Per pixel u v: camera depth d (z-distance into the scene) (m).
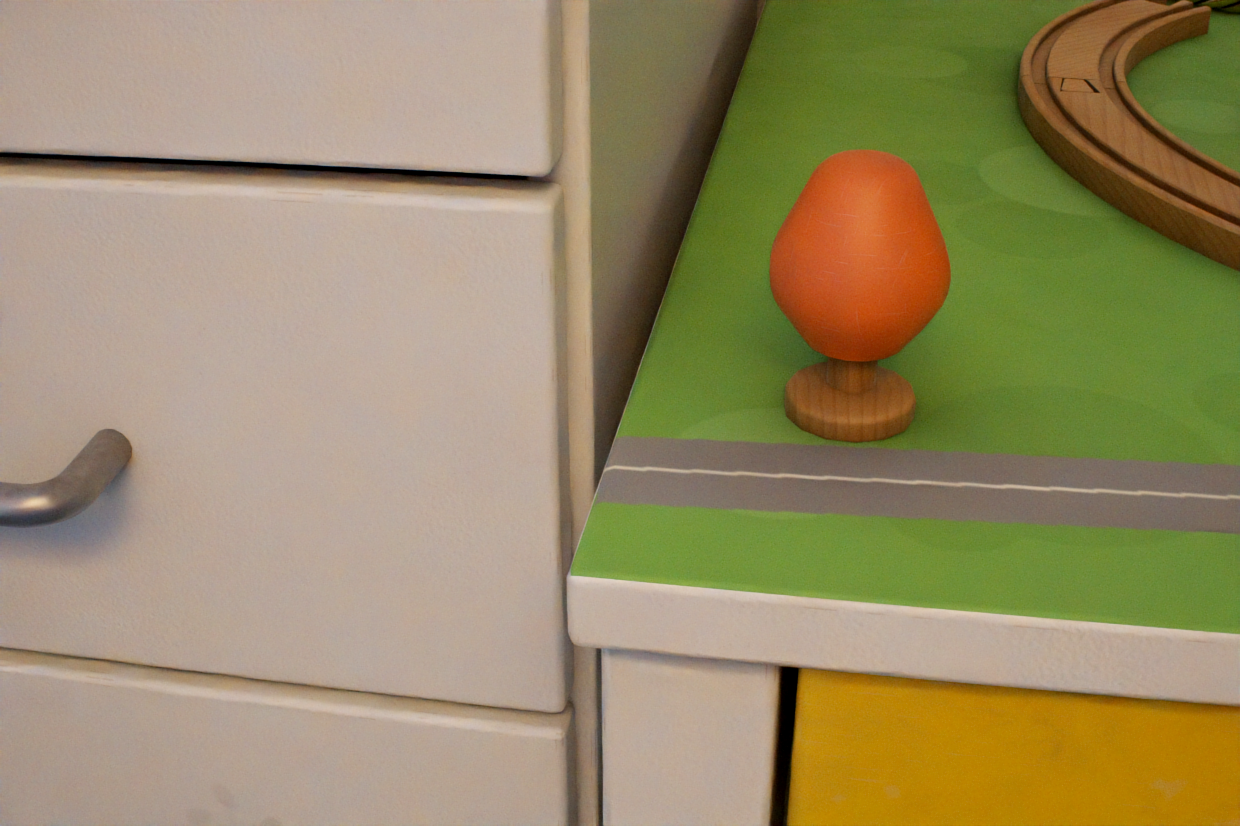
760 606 0.324
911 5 0.728
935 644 0.322
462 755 0.480
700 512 0.348
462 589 0.448
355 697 0.483
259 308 0.414
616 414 0.478
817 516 0.347
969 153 0.551
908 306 0.354
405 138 0.384
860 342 0.360
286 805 0.504
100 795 0.517
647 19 0.475
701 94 0.634
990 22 0.704
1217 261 0.469
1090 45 0.630
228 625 0.470
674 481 0.360
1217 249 0.468
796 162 0.541
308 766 0.493
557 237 0.396
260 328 0.417
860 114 0.587
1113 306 0.441
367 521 0.442
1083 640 0.315
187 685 0.488
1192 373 0.406
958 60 0.650
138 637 0.479
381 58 0.374
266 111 0.386
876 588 0.323
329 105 0.383
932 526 0.343
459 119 0.379
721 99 0.715
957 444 0.374
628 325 0.487
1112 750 0.342
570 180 0.402
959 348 0.418
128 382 0.433
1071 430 0.380
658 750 0.363
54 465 0.452
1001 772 0.350
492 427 0.420
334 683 0.474
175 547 0.459
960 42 0.674
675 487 0.358
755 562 0.332
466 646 0.458
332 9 0.370
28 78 0.392
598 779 0.503
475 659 0.460
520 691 0.463
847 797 0.361
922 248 0.353
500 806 0.488
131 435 0.442
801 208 0.359
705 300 0.444
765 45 0.667
